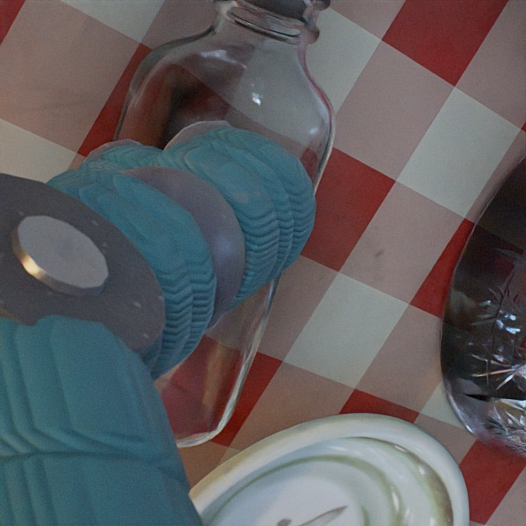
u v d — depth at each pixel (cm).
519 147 30.7
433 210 30.3
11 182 7.1
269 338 29.6
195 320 8.0
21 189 7.1
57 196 7.3
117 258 7.2
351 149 28.3
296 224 9.7
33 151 24.7
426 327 31.9
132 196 8.0
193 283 7.9
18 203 7.0
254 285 9.2
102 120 25.1
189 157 9.1
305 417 31.3
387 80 27.9
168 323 7.6
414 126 28.8
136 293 7.0
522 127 30.4
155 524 5.6
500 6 28.5
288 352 30.1
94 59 24.4
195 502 27.6
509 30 28.9
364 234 29.6
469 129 29.7
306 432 28.3
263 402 30.5
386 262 30.3
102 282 6.8
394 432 29.5
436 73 28.5
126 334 6.7
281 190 9.5
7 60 23.6
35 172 24.9
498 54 29.1
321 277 29.6
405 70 28.0
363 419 29.0
